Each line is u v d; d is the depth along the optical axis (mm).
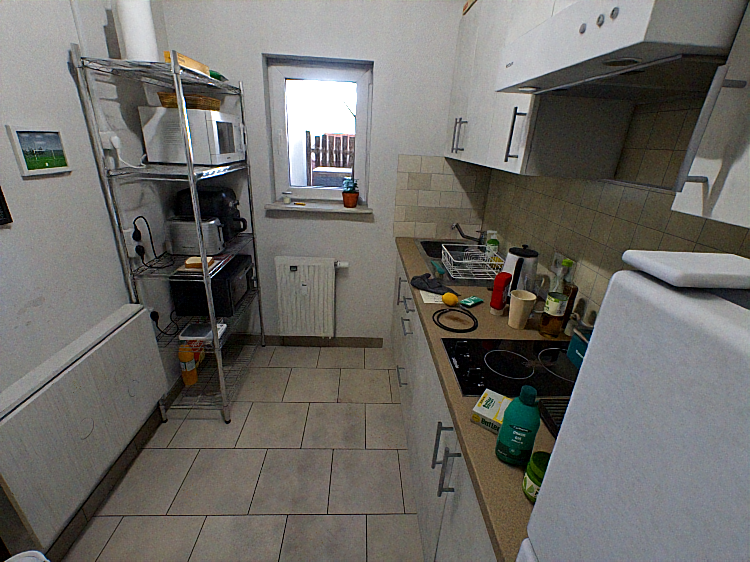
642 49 529
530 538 420
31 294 1158
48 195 1210
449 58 1997
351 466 1737
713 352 213
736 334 204
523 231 1774
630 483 272
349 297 2558
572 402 348
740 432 196
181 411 2015
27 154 1120
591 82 781
